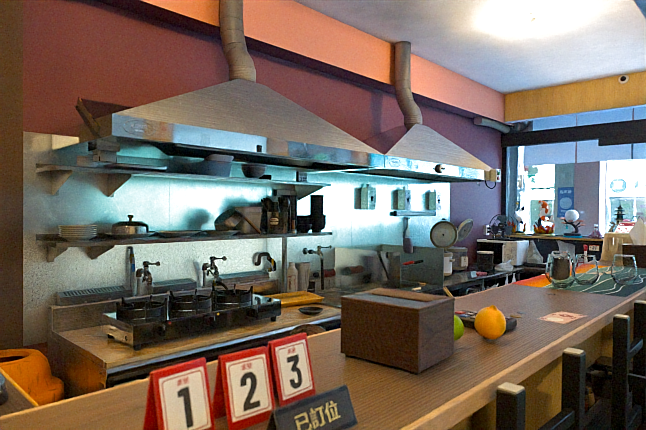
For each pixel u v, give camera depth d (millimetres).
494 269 4818
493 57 4230
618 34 3657
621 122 4987
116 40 2455
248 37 2866
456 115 5065
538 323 1145
